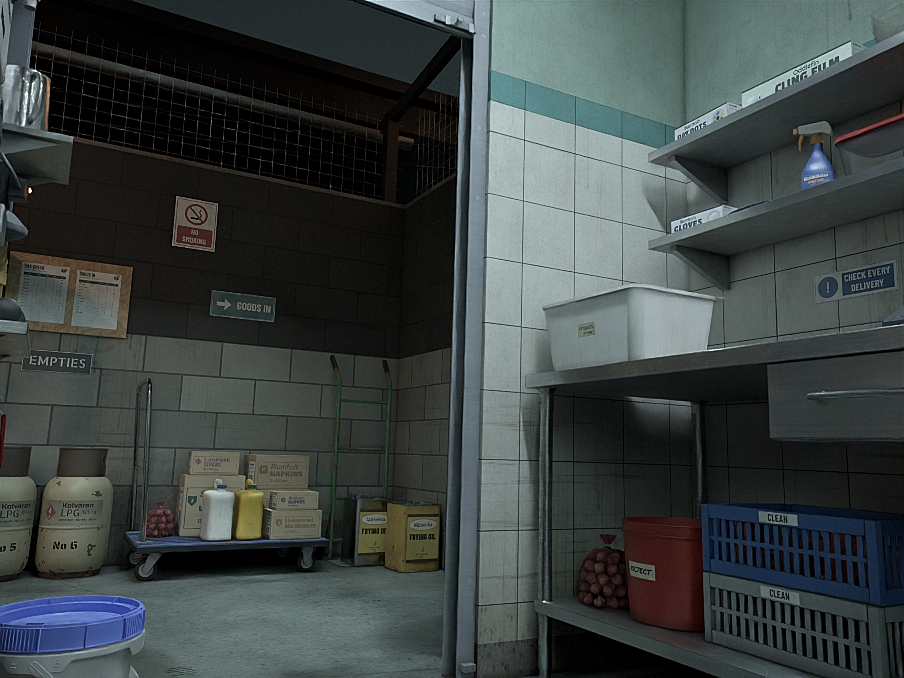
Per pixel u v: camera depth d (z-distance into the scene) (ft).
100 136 23.377
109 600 5.628
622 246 8.168
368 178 26.106
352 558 13.096
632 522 6.112
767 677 4.648
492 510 6.965
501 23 7.744
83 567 11.421
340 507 14.547
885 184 5.942
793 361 4.691
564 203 7.851
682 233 7.526
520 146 7.664
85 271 12.875
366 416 15.043
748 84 8.127
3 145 4.621
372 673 6.877
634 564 6.085
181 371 13.450
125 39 17.082
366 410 15.059
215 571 12.217
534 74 7.872
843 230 6.961
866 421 4.198
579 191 7.971
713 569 5.466
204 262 13.888
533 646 6.992
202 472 12.613
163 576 11.657
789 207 6.518
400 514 12.749
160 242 13.560
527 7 7.939
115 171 13.352
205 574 11.913
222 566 12.738
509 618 6.907
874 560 4.471
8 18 3.235
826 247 7.094
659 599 5.875
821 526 4.776
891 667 4.424
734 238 7.456
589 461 7.581
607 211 8.127
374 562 13.207
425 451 14.025
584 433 7.595
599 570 6.602
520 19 7.872
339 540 14.068
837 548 4.686
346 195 15.426
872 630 4.431
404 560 12.555
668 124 8.751
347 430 14.812
